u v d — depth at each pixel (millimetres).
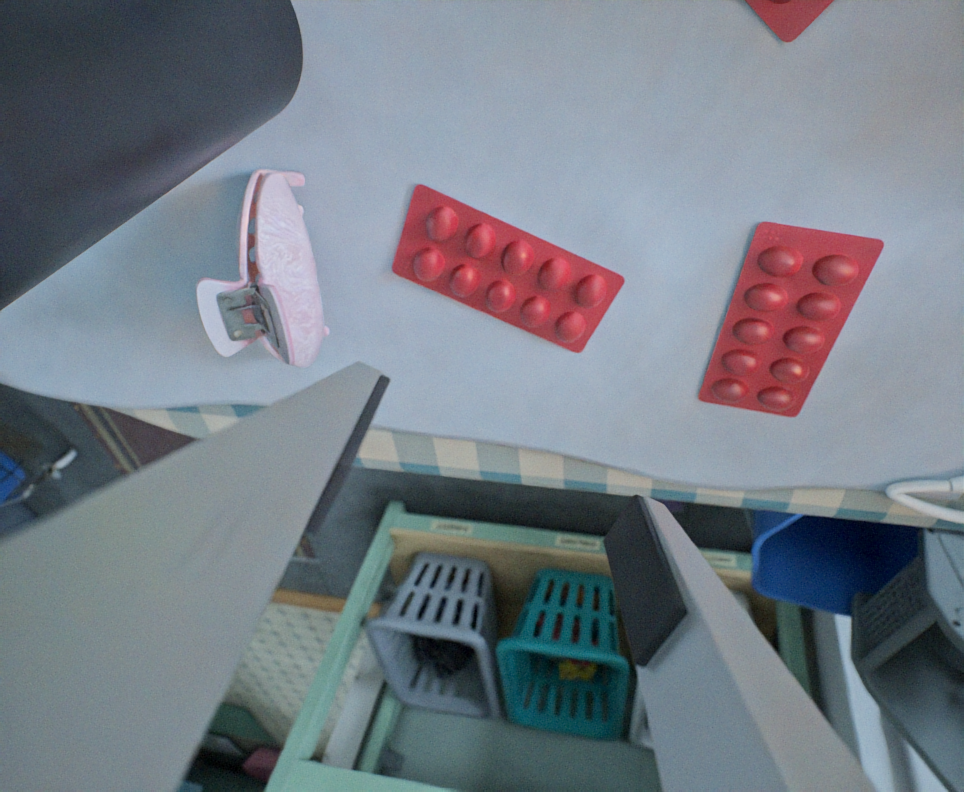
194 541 53
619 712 1728
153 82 166
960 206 229
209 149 200
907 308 259
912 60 202
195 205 292
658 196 248
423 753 1972
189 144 185
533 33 218
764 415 311
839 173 228
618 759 1926
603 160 242
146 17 166
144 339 359
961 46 197
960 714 1037
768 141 226
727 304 274
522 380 326
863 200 233
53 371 393
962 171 221
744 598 1698
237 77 199
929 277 248
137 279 329
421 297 303
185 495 57
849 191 231
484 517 1895
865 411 298
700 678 82
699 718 79
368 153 258
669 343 294
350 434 87
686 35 209
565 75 225
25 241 138
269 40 212
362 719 2040
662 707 87
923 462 311
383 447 384
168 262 317
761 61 210
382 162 260
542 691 2093
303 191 276
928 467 312
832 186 231
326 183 272
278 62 220
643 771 1897
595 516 1794
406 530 1840
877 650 1036
